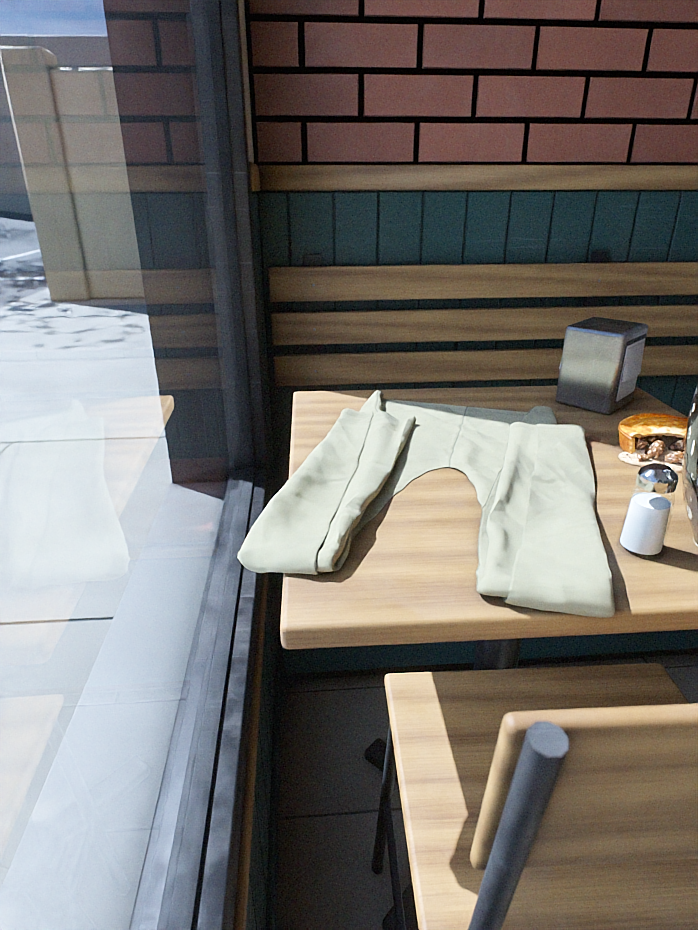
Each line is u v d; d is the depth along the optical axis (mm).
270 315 1373
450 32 1163
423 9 1144
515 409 910
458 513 619
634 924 519
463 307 1401
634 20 1180
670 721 287
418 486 676
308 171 1243
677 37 1197
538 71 1208
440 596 493
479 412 892
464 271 1331
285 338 1364
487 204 1306
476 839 349
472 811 616
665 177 1304
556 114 1241
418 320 1371
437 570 527
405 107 1213
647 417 787
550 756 264
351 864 1002
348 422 834
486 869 347
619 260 1382
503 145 1259
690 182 1313
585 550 515
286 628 461
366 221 1302
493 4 1150
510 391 991
